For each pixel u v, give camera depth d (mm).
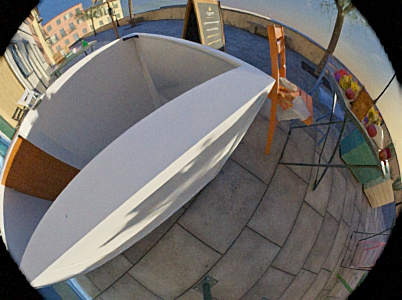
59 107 304
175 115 118
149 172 93
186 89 361
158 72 420
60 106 306
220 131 130
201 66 246
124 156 99
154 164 96
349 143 738
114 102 535
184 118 116
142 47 366
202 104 124
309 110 545
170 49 273
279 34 400
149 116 118
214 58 204
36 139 237
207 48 201
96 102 453
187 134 108
